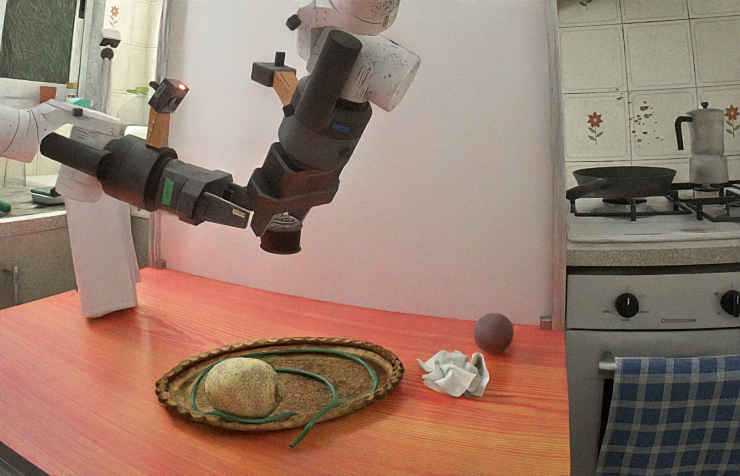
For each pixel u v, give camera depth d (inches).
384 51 19.15
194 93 42.61
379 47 19.26
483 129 32.90
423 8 36.35
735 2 49.66
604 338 29.53
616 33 54.36
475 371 22.53
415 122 34.80
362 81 19.06
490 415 19.01
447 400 20.59
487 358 24.71
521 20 33.46
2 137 21.17
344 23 17.18
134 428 17.20
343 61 17.85
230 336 27.64
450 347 26.41
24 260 35.00
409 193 33.85
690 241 30.08
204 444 16.73
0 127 21.17
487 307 30.10
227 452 16.34
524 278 29.68
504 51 33.47
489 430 17.84
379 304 32.82
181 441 16.75
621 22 54.38
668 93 50.77
